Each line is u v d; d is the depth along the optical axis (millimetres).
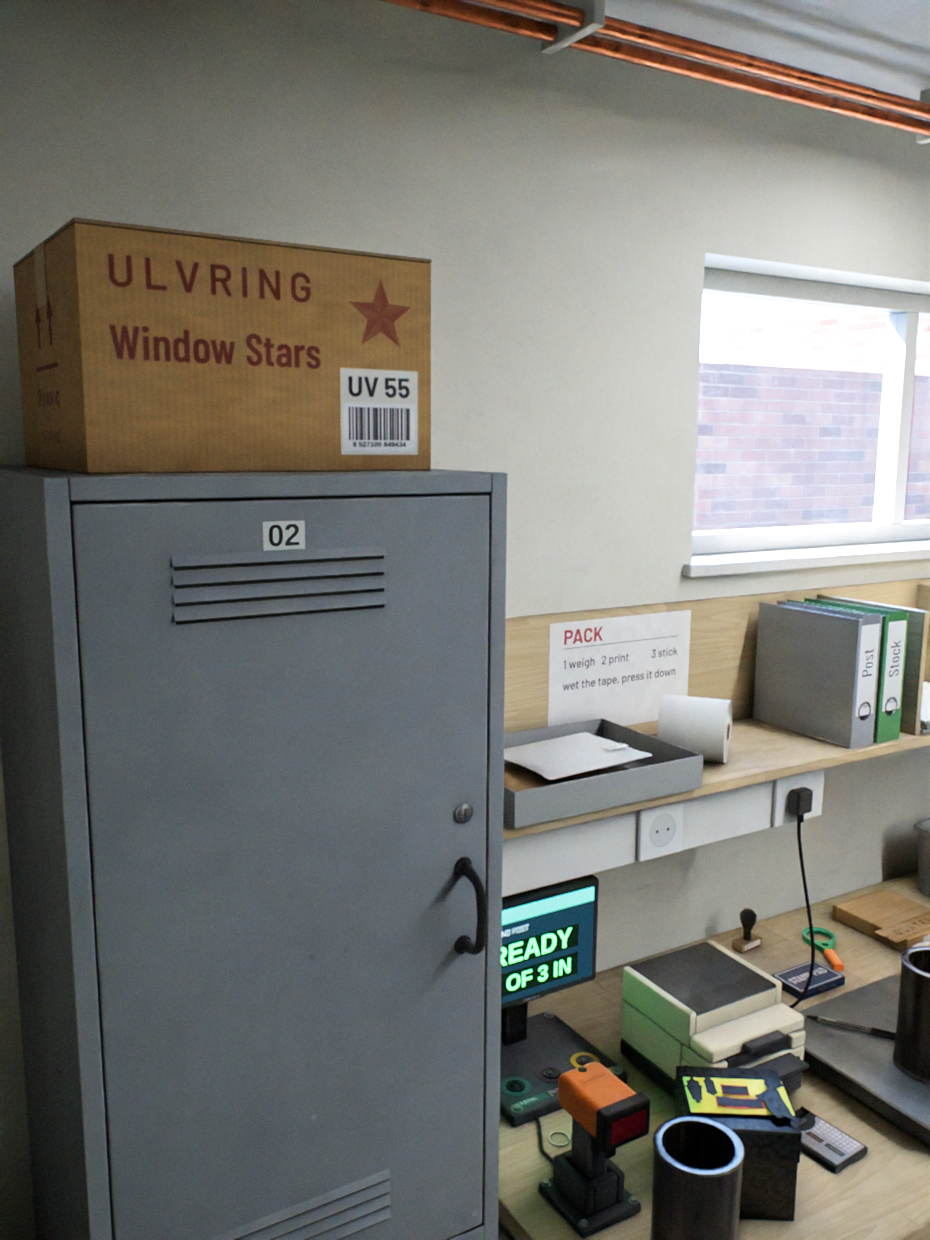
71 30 1214
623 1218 1255
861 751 1721
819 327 9758
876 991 1698
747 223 1790
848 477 6790
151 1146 972
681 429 1782
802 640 1790
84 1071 928
